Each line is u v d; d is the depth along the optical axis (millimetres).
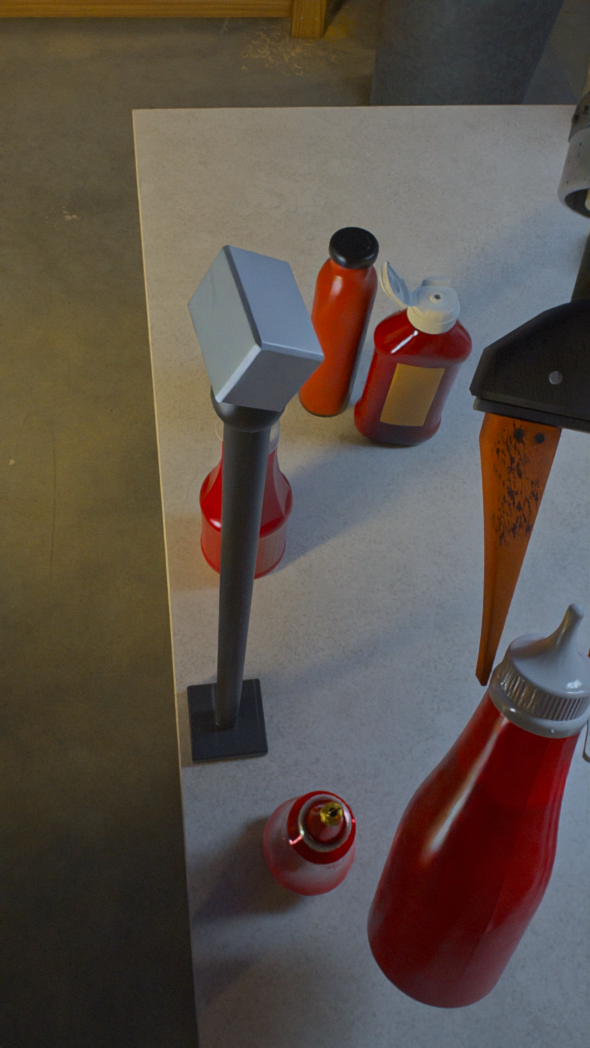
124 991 1230
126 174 2063
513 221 980
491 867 409
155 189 961
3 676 1441
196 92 2235
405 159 1018
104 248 1939
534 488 371
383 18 2020
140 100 2202
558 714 372
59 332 1811
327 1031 575
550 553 770
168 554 740
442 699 695
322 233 947
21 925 1262
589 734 384
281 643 707
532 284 933
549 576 758
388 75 2082
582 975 603
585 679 372
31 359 1771
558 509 794
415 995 469
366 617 725
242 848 628
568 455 825
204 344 265
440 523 777
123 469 1658
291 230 946
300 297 264
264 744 654
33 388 1736
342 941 603
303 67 2323
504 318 906
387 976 479
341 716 681
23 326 1811
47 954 1246
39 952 1246
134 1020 1213
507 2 1804
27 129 2115
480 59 1925
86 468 1653
